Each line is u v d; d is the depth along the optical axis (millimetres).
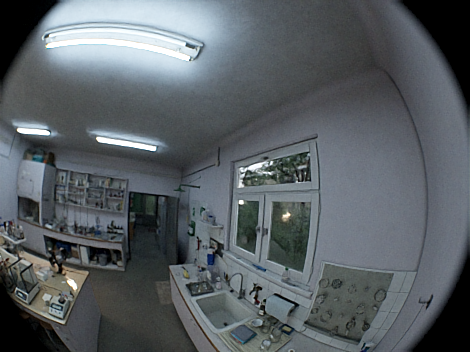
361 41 273
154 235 5834
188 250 2974
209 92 1043
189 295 1217
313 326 552
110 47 401
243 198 1648
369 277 416
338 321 433
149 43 468
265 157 1377
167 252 3408
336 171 772
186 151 2634
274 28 424
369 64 389
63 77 382
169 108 1255
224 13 359
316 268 757
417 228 248
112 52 448
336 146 778
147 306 1489
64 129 1180
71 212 2121
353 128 664
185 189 3620
